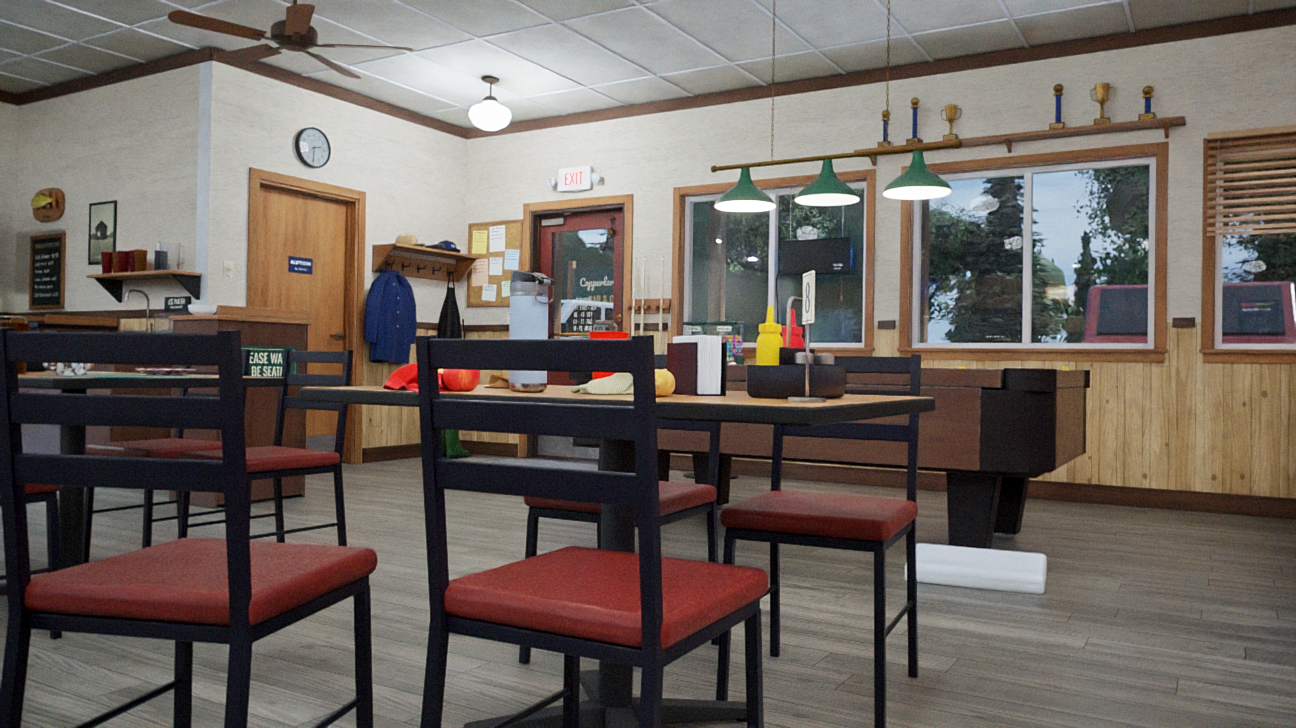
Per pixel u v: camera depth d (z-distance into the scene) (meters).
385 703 2.280
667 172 7.583
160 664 2.543
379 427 7.785
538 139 8.241
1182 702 2.378
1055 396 3.812
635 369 1.266
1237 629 3.069
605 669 2.111
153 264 6.772
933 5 5.535
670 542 4.421
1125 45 5.912
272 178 6.870
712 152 7.382
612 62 6.674
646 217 7.675
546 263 8.285
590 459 8.018
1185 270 5.745
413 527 4.708
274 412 5.503
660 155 7.618
